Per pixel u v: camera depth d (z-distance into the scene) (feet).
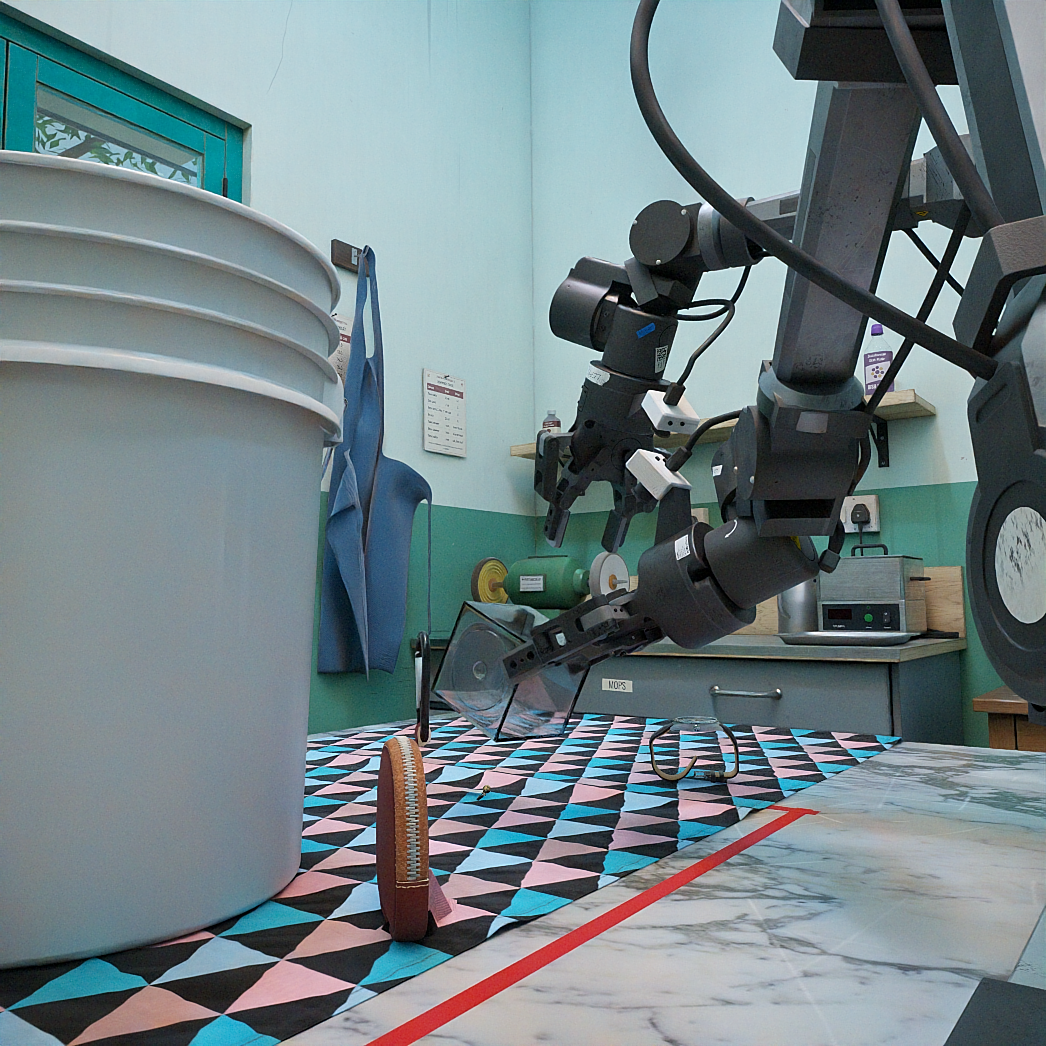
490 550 8.493
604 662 6.481
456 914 1.509
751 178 7.922
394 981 1.277
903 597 6.142
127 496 1.407
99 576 1.382
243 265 1.557
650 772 2.831
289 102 6.900
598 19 9.039
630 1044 1.094
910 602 6.240
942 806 2.340
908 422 6.989
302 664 1.736
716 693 5.800
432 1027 1.141
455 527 8.117
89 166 1.383
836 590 6.417
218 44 6.417
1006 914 1.533
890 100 1.280
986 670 6.548
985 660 6.556
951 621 6.650
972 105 0.849
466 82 8.649
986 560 0.726
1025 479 0.663
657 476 1.997
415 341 7.853
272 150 6.741
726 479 1.985
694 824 2.163
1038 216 0.696
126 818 1.388
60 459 1.366
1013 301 0.772
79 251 1.389
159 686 1.426
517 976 1.295
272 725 1.614
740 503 1.879
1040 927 1.104
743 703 5.831
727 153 8.078
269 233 1.610
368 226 7.487
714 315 2.636
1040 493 0.646
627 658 6.370
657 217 2.478
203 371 1.459
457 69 8.552
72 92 5.646
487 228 8.767
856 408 1.589
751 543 1.839
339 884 1.697
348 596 6.901
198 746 1.469
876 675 5.346
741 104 8.028
